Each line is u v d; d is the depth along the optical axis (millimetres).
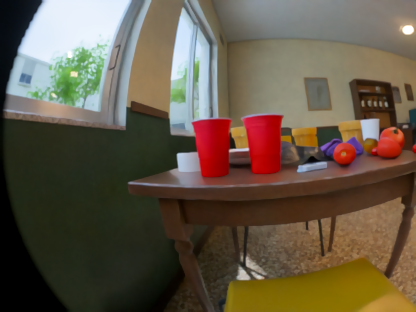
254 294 273
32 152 105
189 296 582
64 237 154
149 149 719
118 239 392
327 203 324
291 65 2904
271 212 330
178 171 448
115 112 552
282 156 475
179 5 903
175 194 275
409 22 1444
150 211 650
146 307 332
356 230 1135
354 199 320
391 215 1154
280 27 2538
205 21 1627
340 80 2850
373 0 1364
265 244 1203
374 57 2802
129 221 488
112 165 457
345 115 2839
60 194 195
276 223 329
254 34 2756
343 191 322
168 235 325
